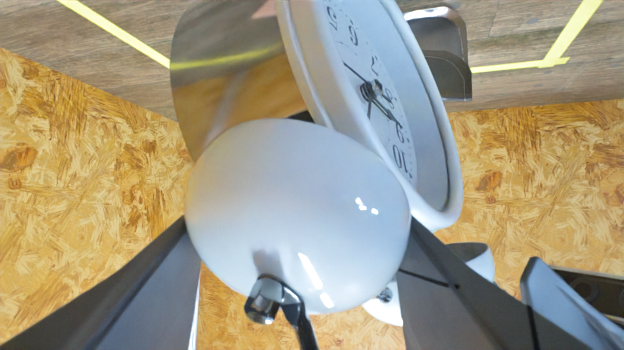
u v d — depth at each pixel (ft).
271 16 0.294
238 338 2.588
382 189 0.214
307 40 0.270
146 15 1.335
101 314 0.173
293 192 0.197
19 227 1.613
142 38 1.498
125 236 2.184
